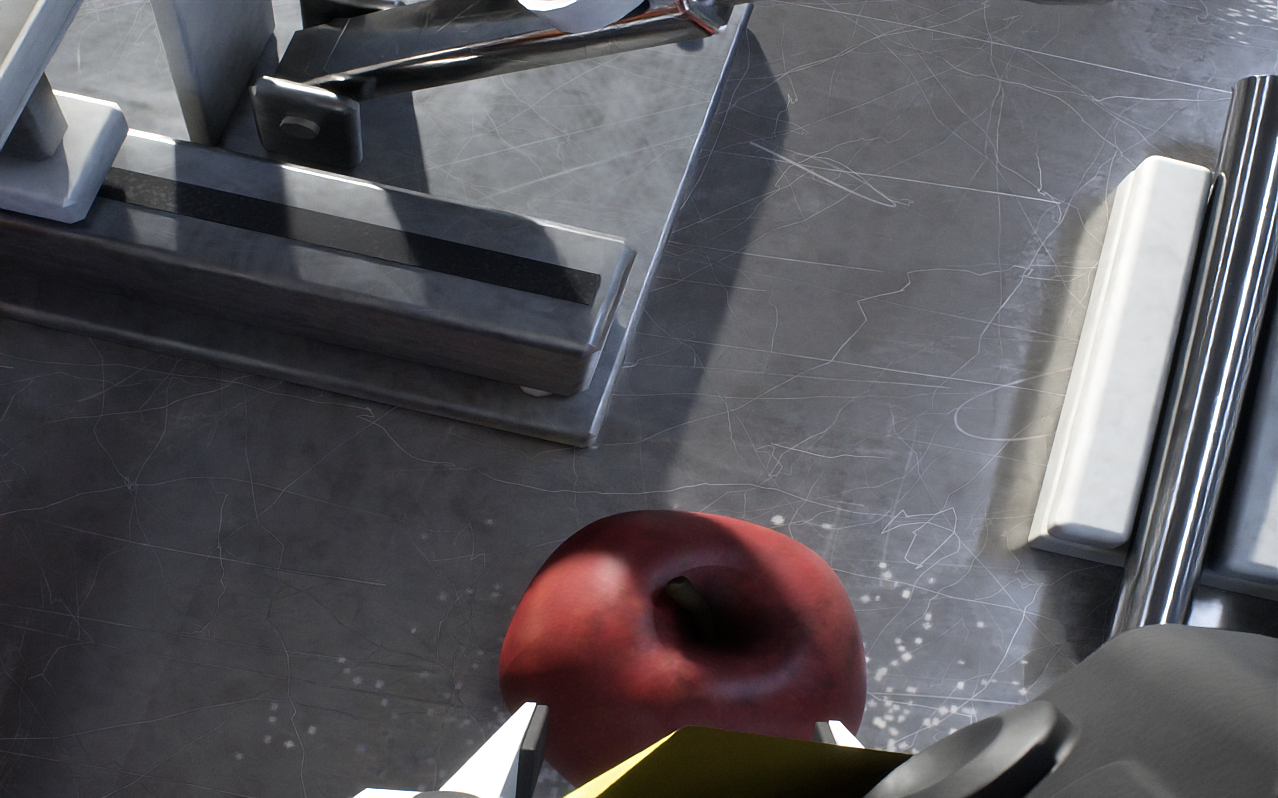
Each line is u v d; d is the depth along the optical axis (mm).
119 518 391
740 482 408
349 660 385
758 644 335
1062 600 406
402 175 415
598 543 345
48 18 289
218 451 398
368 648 387
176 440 398
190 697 379
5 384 399
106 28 421
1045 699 97
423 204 374
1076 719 90
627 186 420
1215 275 409
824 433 414
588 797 81
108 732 374
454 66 366
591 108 426
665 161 423
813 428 414
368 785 376
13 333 403
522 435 407
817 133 441
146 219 367
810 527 406
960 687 396
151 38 422
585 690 330
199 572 388
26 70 288
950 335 426
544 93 427
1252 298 406
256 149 414
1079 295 433
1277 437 401
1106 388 401
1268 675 79
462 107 423
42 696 376
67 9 295
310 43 395
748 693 328
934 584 404
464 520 399
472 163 418
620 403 412
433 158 418
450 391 398
